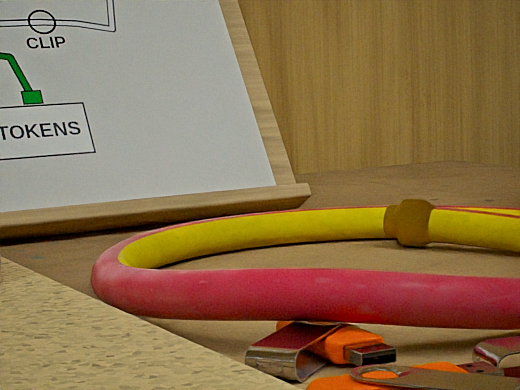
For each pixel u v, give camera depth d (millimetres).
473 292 355
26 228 597
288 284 361
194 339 390
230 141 683
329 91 921
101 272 432
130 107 663
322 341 353
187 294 378
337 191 785
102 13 683
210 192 648
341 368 349
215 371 306
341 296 355
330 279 358
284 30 896
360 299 354
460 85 988
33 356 325
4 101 630
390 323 358
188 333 399
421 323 357
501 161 1020
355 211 577
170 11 705
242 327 406
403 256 533
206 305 374
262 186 679
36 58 650
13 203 606
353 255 540
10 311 384
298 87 907
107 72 667
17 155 619
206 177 665
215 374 303
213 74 699
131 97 666
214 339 390
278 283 362
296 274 362
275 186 669
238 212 668
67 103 646
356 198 745
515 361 348
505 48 1011
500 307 356
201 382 296
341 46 923
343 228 574
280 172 690
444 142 985
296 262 527
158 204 631
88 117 648
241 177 675
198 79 692
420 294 353
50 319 371
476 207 567
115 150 647
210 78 696
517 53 1018
